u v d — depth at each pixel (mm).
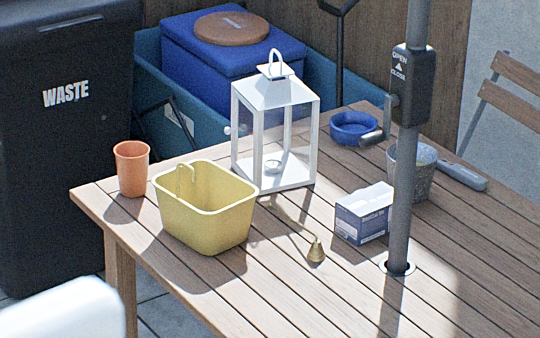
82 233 3544
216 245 2430
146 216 2568
